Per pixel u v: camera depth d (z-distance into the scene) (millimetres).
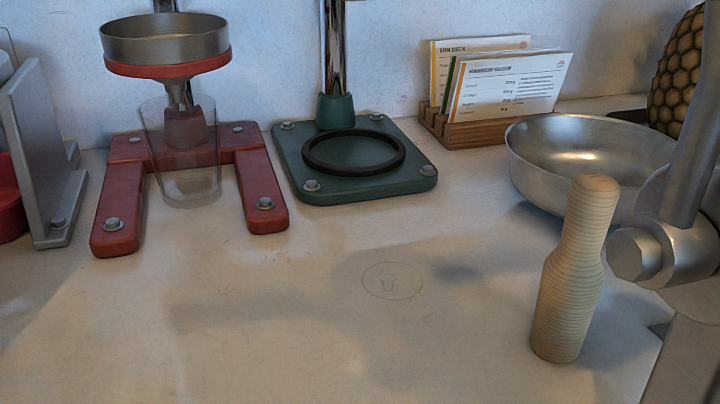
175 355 374
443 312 415
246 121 708
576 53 801
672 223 169
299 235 505
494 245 493
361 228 516
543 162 595
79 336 390
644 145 558
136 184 552
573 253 330
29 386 350
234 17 641
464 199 566
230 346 382
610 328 401
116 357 372
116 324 401
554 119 590
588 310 344
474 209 549
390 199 565
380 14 689
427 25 714
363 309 417
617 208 463
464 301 426
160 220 526
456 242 497
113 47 460
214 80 670
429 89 761
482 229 516
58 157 551
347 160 609
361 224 522
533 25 758
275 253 480
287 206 551
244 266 463
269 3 644
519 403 342
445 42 705
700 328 211
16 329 395
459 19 723
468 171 622
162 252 480
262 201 511
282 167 628
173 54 459
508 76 649
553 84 678
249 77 681
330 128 669
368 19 688
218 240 497
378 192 558
